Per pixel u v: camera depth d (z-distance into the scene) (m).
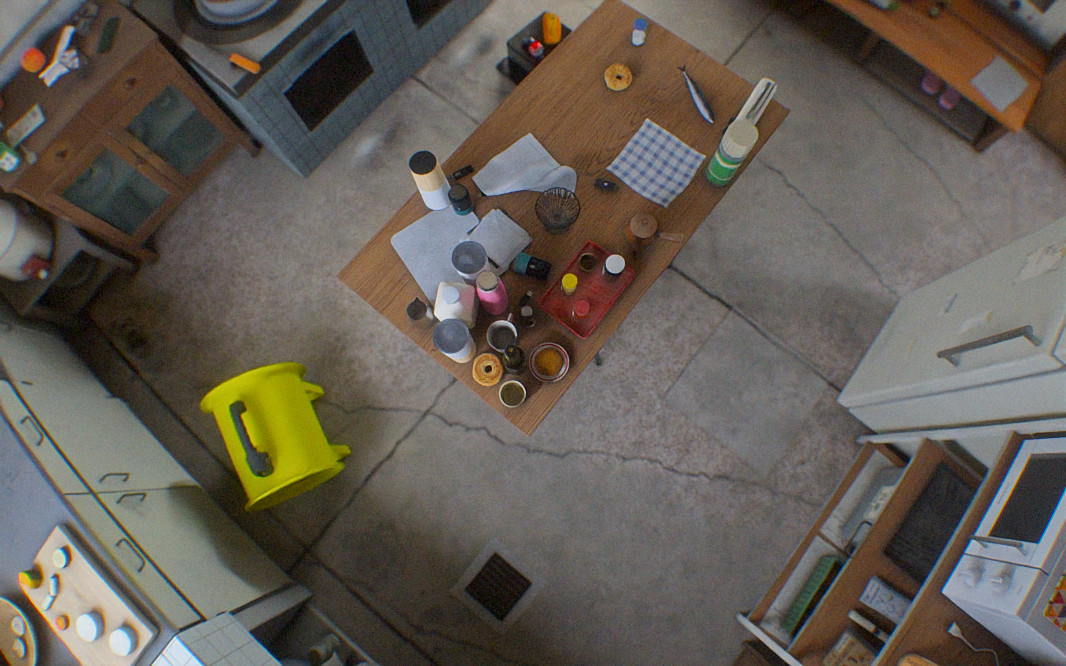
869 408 1.976
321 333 2.231
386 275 1.557
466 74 2.524
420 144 2.436
